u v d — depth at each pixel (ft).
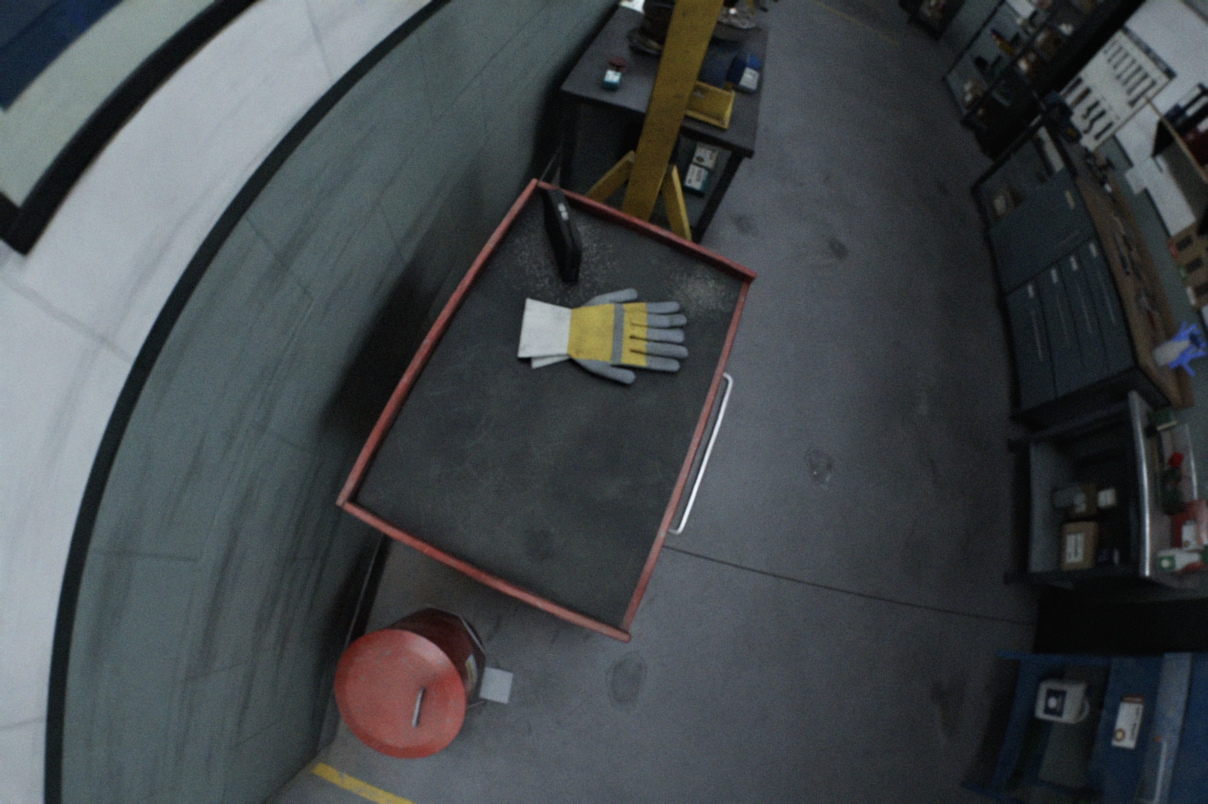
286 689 2.606
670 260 2.601
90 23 0.412
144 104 0.743
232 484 1.791
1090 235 4.548
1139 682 2.235
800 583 4.873
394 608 4.240
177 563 1.440
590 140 6.005
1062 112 4.866
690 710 4.278
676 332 2.371
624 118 6.271
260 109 1.232
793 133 7.495
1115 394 4.287
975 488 5.620
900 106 8.906
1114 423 4.815
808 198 6.902
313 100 1.485
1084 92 5.333
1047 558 4.862
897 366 6.058
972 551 5.287
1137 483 3.283
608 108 4.229
